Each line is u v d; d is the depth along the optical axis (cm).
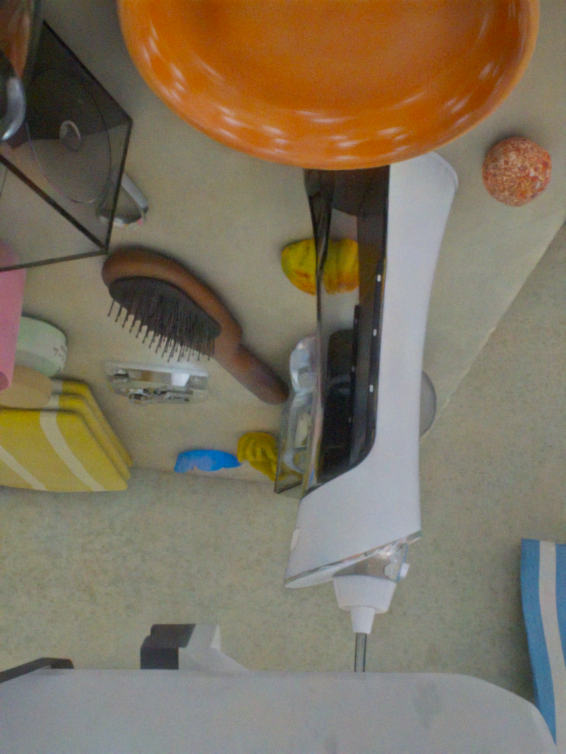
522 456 105.4
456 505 102.6
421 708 13.2
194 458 92.0
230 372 68.4
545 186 42.0
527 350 110.8
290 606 97.0
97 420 81.1
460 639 96.8
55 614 95.3
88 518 99.4
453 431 106.0
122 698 13.6
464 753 11.9
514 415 107.3
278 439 87.1
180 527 99.6
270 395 71.7
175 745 12.2
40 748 12.1
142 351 70.5
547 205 47.7
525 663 96.3
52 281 61.0
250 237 53.4
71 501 100.1
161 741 12.3
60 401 76.0
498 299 57.6
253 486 102.0
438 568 99.6
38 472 88.1
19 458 84.1
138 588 96.8
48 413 75.8
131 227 51.9
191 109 39.3
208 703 13.4
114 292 57.3
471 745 12.1
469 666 95.8
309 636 96.0
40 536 98.4
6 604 95.4
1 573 96.6
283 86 40.0
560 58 38.1
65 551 97.9
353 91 39.9
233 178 48.1
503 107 41.1
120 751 12.0
